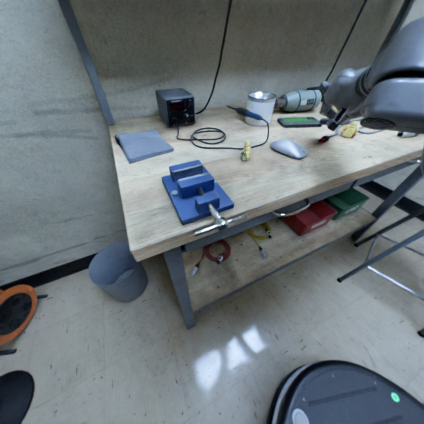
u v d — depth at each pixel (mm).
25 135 663
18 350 908
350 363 678
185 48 695
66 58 588
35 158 717
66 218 926
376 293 1103
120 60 640
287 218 1137
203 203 319
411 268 1224
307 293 1094
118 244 1018
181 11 630
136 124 688
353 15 901
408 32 281
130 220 341
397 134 615
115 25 588
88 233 1040
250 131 649
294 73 954
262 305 1044
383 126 319
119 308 1029
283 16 772
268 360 874
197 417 753
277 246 1044
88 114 697
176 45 678
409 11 1024
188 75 754
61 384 823
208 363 864
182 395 793
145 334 943
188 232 328
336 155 528
